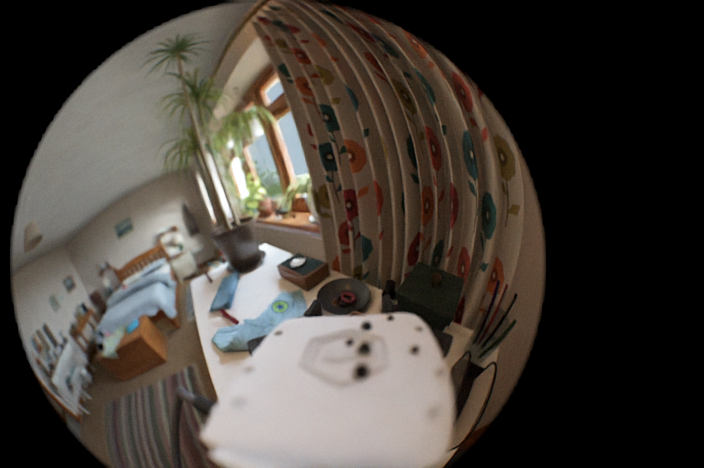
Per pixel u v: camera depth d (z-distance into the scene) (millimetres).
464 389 83
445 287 170
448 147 114
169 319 1855
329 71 189
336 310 378
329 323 96
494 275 123
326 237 523
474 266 176
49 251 961
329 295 431
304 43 133
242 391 53
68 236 1508
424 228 241
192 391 1084
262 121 828
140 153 1342
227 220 644
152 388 1091
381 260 360
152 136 1151
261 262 734
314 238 742
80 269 2057
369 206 351
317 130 328
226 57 387
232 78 529
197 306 574
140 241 2928
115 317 1482
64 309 1199
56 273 1172
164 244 3258
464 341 157
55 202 508
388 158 226
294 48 161
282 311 431
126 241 2732
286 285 542
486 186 91
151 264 2984
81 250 2012
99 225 2225
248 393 51
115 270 2628
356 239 424
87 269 2200
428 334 56
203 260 3846
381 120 192
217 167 631
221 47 323
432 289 181
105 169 1044
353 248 431
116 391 951
